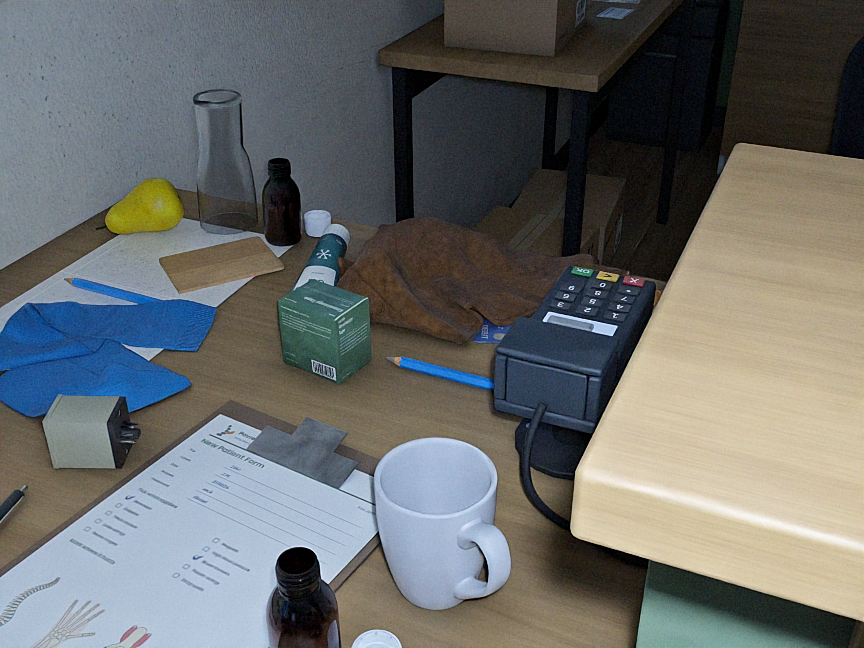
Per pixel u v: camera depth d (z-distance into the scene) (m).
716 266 0.415
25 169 1.150
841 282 0.403
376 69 1.928
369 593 0.710
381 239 1.066
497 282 1.097
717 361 0.352
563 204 2.605
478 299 1.062
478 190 2.627
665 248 2.825
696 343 0.363
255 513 0.778
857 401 0.331
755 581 0.293
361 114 1.909
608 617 0.690
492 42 1.877
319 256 1.105
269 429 0.860
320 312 0.913
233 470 0.824
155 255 1.169
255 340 1.007
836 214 0.459
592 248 2.389
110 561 0.734
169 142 1.385
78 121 1.213
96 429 0.810
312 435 0.848
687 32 2.665
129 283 1.110
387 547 0.670
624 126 3.515
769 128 3.143
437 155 2.311
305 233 1.223
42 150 1.168
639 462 0.304
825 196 0.477
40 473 0.827
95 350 0.979
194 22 1.381
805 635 0.461
